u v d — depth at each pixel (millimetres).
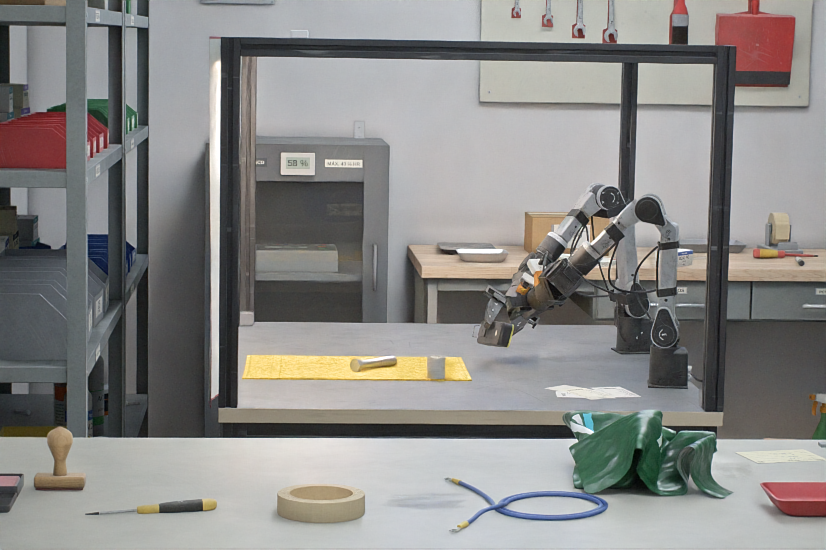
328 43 4133
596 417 2648
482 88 6349
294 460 2672
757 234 6487
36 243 5196
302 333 5293
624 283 5035
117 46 4574
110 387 4664
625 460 2487
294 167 5881
